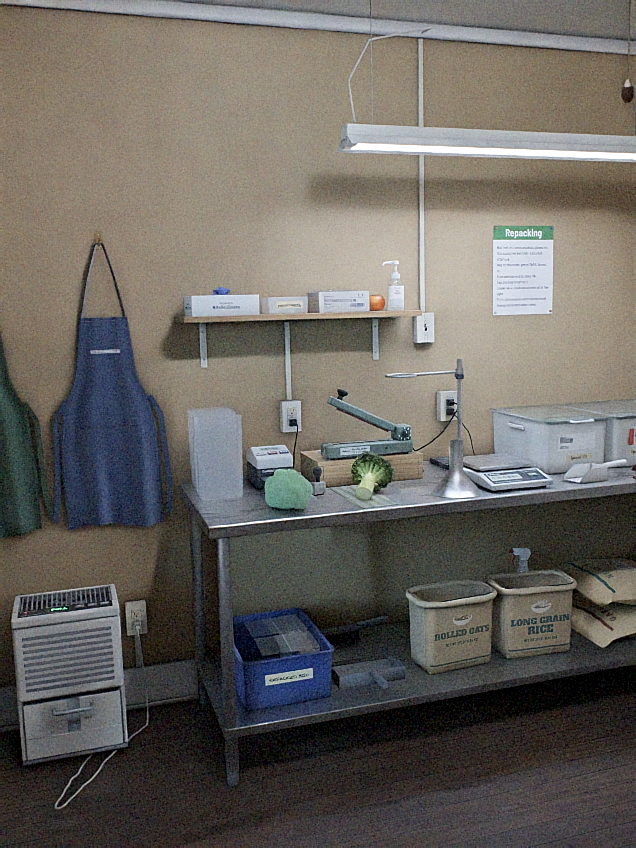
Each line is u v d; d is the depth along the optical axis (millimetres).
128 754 2775
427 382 3305
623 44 3345
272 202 3021
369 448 2907
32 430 2868
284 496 2540
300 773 2637
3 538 2885
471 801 2467
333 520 2518
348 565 3303
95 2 2726
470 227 3275
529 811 2412
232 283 3015
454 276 3282
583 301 3478
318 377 3162
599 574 3206
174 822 2402
